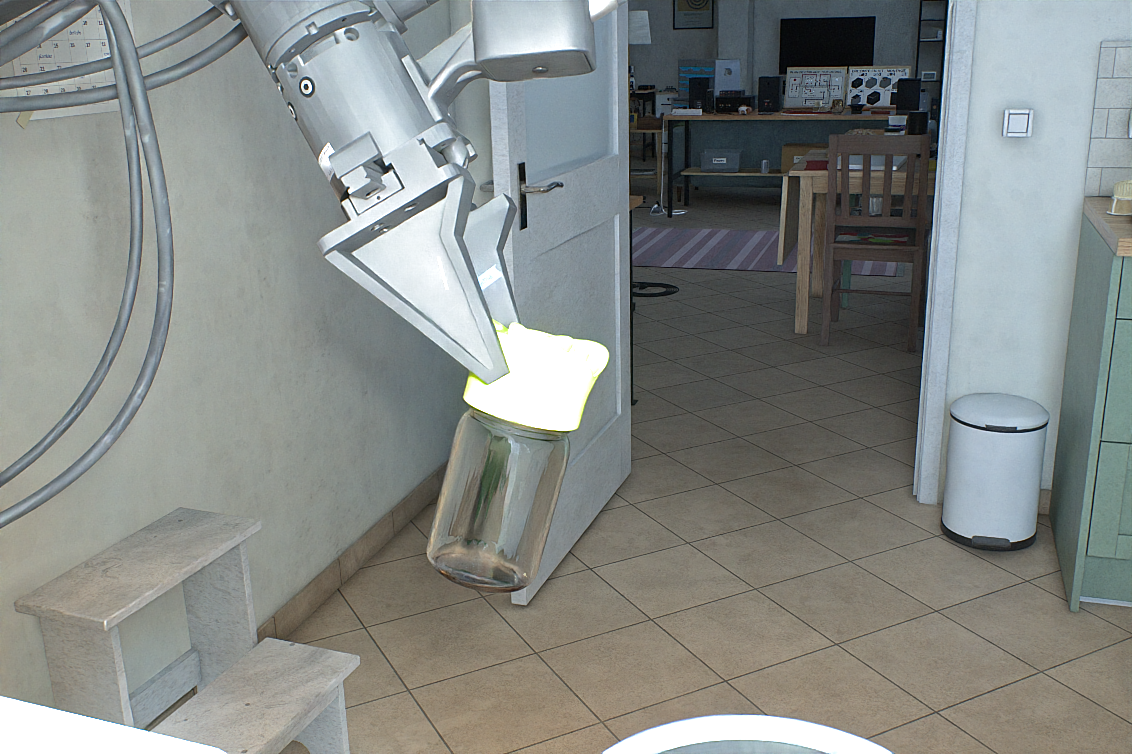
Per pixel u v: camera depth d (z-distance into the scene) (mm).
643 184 10304
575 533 3087
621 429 3435
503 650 2579
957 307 3134
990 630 2612
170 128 2142
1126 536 2595
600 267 3157
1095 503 2594
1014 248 3044
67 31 1871
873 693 2378
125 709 1827
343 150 393
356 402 2934
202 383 2293
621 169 3226
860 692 2382
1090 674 2427
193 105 2204
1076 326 2915
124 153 2025
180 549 1977
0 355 1782
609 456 3338
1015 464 2925
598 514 3292
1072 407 2884
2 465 1802
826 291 4911
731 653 2543
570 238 2859
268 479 2555
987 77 2942
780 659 2514
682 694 2391
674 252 7103
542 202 2652
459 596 2832
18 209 1797
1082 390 2733
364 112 449
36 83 547
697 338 5136
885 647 2552
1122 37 2823
